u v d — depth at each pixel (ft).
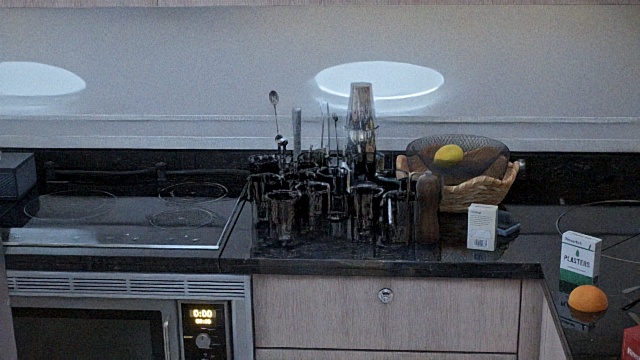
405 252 6.850
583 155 8.260
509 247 6.905
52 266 6.944
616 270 6.482
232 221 7.508
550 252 6.803
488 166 7.623
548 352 6.492
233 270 6.834
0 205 7.955
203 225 7.388
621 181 8.288
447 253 6.819
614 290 6.179
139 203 7.898
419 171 7.601
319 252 6.876
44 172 8.713
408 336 6.937
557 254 6.766
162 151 8.586
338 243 7.034
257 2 7.428
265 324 7.001
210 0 7.453
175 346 7.121
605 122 8.161
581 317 5.821
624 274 6.417
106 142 8.613
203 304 6.989
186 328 7.063
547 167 8.310
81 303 7.072
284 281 6.879
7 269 7.015
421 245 6.971
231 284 6.874
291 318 6.968
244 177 8.569
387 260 6.718
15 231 7.328
